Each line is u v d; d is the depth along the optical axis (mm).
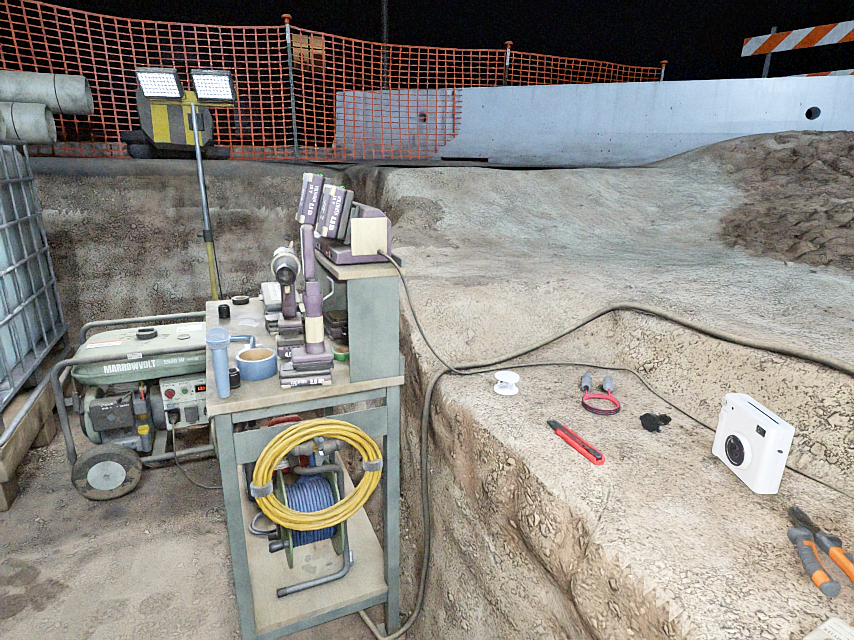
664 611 599
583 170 3131
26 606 1556
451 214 2385
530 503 871
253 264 3583
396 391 1227
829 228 2285
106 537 1841
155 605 1567
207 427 2602
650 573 637
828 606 595
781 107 4572
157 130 3382
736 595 608
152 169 3328
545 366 1282
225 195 3531
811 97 4484
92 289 3252
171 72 2350
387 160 4153
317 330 1124
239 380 1127
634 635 647
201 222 3488
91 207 3249
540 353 1352
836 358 879
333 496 1428
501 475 962
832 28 5362
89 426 2100
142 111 3371
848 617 581
